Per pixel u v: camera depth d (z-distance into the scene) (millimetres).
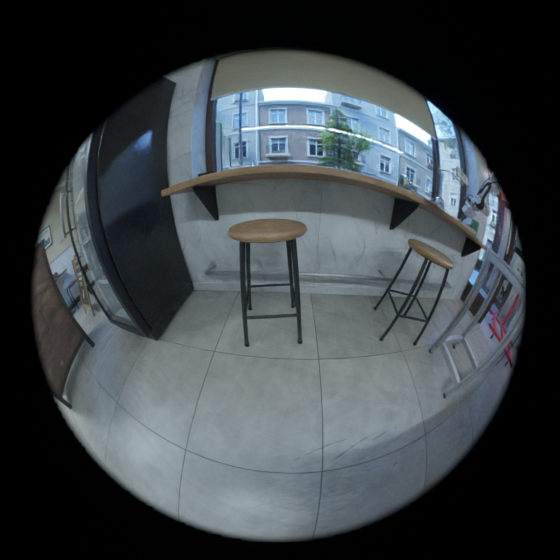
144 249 601
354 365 660
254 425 455
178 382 571
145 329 632
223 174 467
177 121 336
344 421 443
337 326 878
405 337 749
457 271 805
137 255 555
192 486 154
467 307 341
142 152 307
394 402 452
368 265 959
